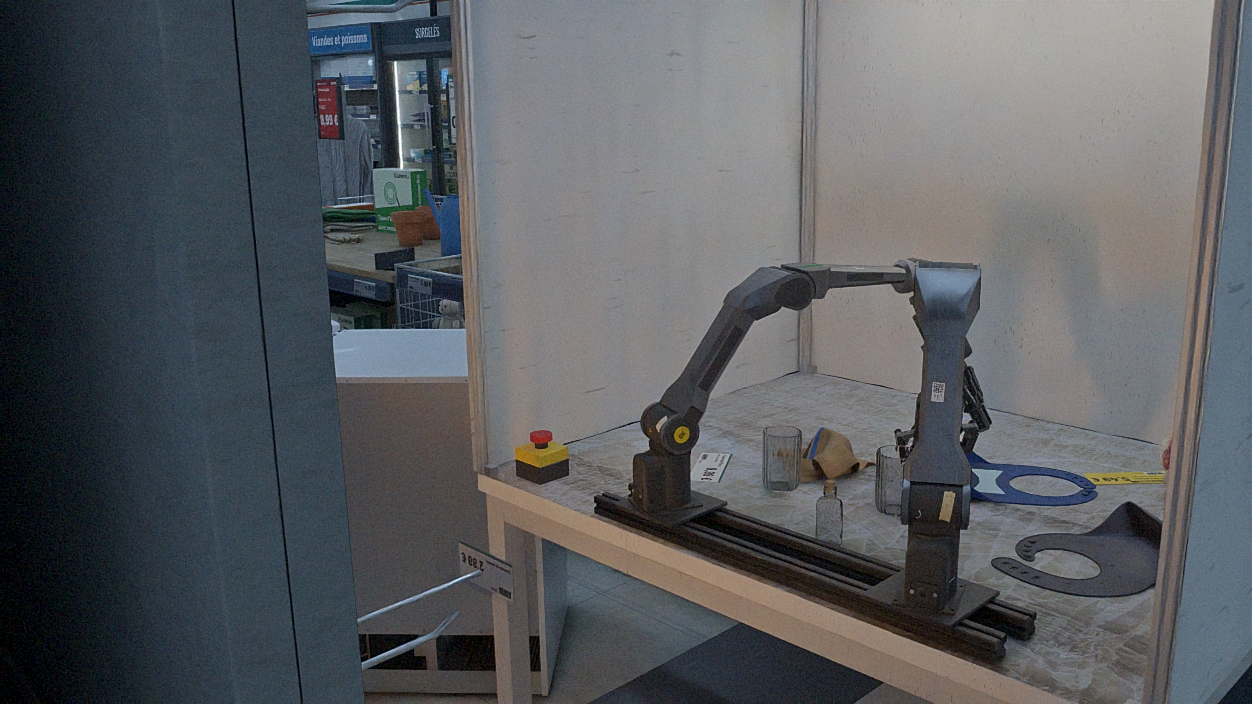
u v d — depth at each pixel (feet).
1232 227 3.399
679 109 7.253
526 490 6.218
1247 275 3.578
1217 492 3.704
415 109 33.702
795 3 7.902
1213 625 4.000
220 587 1.426
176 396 1.414
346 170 21.489
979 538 5.454
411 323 13.553
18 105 1.886
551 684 9.171
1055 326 7.122
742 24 7.541
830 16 7.914
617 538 5.701
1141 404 6.829
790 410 7.624
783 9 7.817
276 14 1.350
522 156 6.392
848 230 8.150
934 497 4.450
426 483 8.564
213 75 1.308
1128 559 5.083
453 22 5.933
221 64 1.313
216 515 1.402
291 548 1.485
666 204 7.302
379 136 36.925
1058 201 6.959
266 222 1.386
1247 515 4.068
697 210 7.539
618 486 6.255
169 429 1.623
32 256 1.978
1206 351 3.495
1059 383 7.174
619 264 7.097
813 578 4.851
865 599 4.664
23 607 2.540
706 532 5.365
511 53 6.228
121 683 2.059
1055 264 7.048
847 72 7.905
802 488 6.172
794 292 5.570
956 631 4.364
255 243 1.382
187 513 1.462
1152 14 6.341
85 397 1.894
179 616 1.744
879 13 7.627
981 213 7.361
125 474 1.811
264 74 1.352
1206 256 3.403
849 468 6.315
